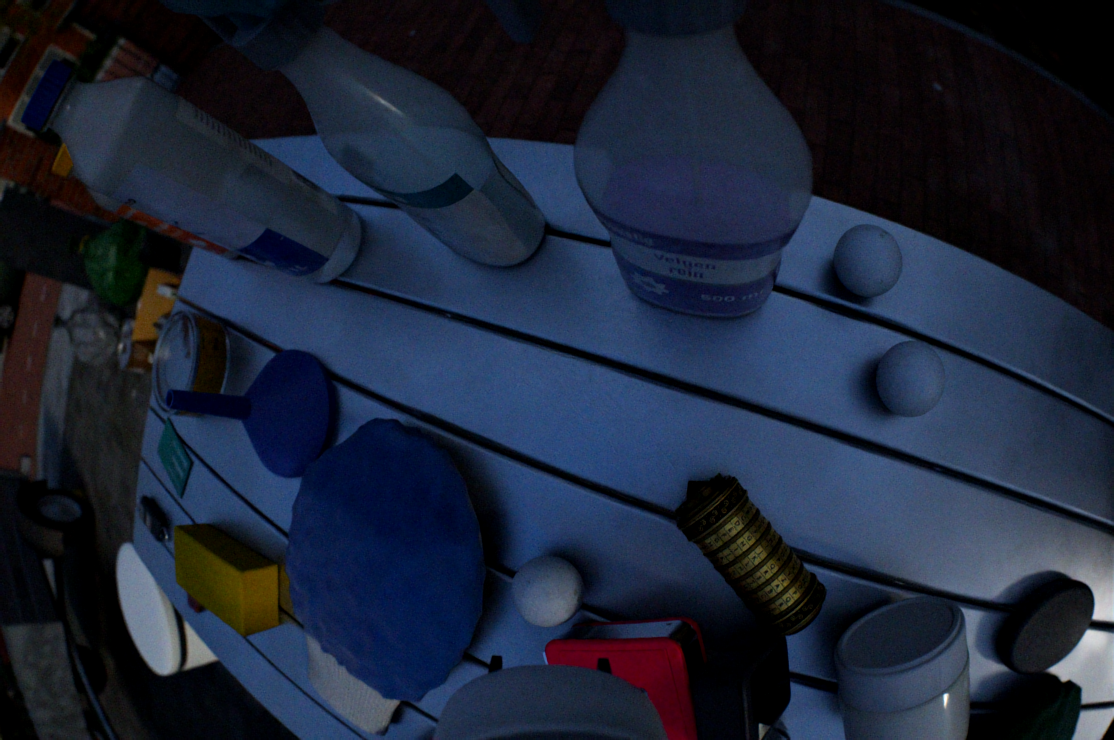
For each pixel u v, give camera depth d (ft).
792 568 0.665
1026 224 2.417
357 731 0.968
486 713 0.346
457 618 0.819
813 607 0.629
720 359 0.863
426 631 0.803
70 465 6.732
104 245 4.815
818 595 0.642
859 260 0.693
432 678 0.826
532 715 0.336
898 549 0.696
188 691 4.440
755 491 0.806
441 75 4.366
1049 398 0.613
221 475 1.241
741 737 0.510
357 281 1.158
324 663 0.929
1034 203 2.383
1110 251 1.996
